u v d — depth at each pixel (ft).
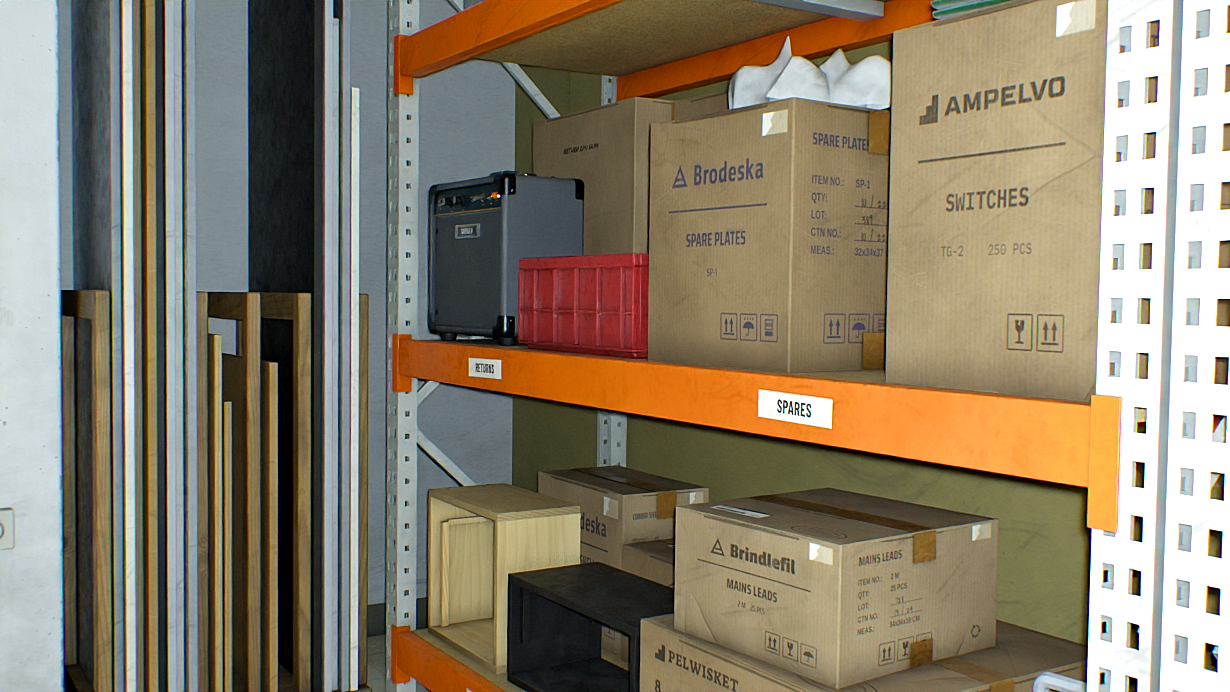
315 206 8.411
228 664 8.165
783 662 5.325
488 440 11.269
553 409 10.711
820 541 5.124
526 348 7.304
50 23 8.139
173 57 7.771
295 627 8.562
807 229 5.255
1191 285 3.393
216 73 9.763
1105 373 3.633
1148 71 3.498
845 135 5.374
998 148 4.174
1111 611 3.627
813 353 5.315
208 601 8.157
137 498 7.868
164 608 7.935
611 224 7.996
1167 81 3.447
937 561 5.427
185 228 7.876
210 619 8.218
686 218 5.797
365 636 8.783
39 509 8.240
